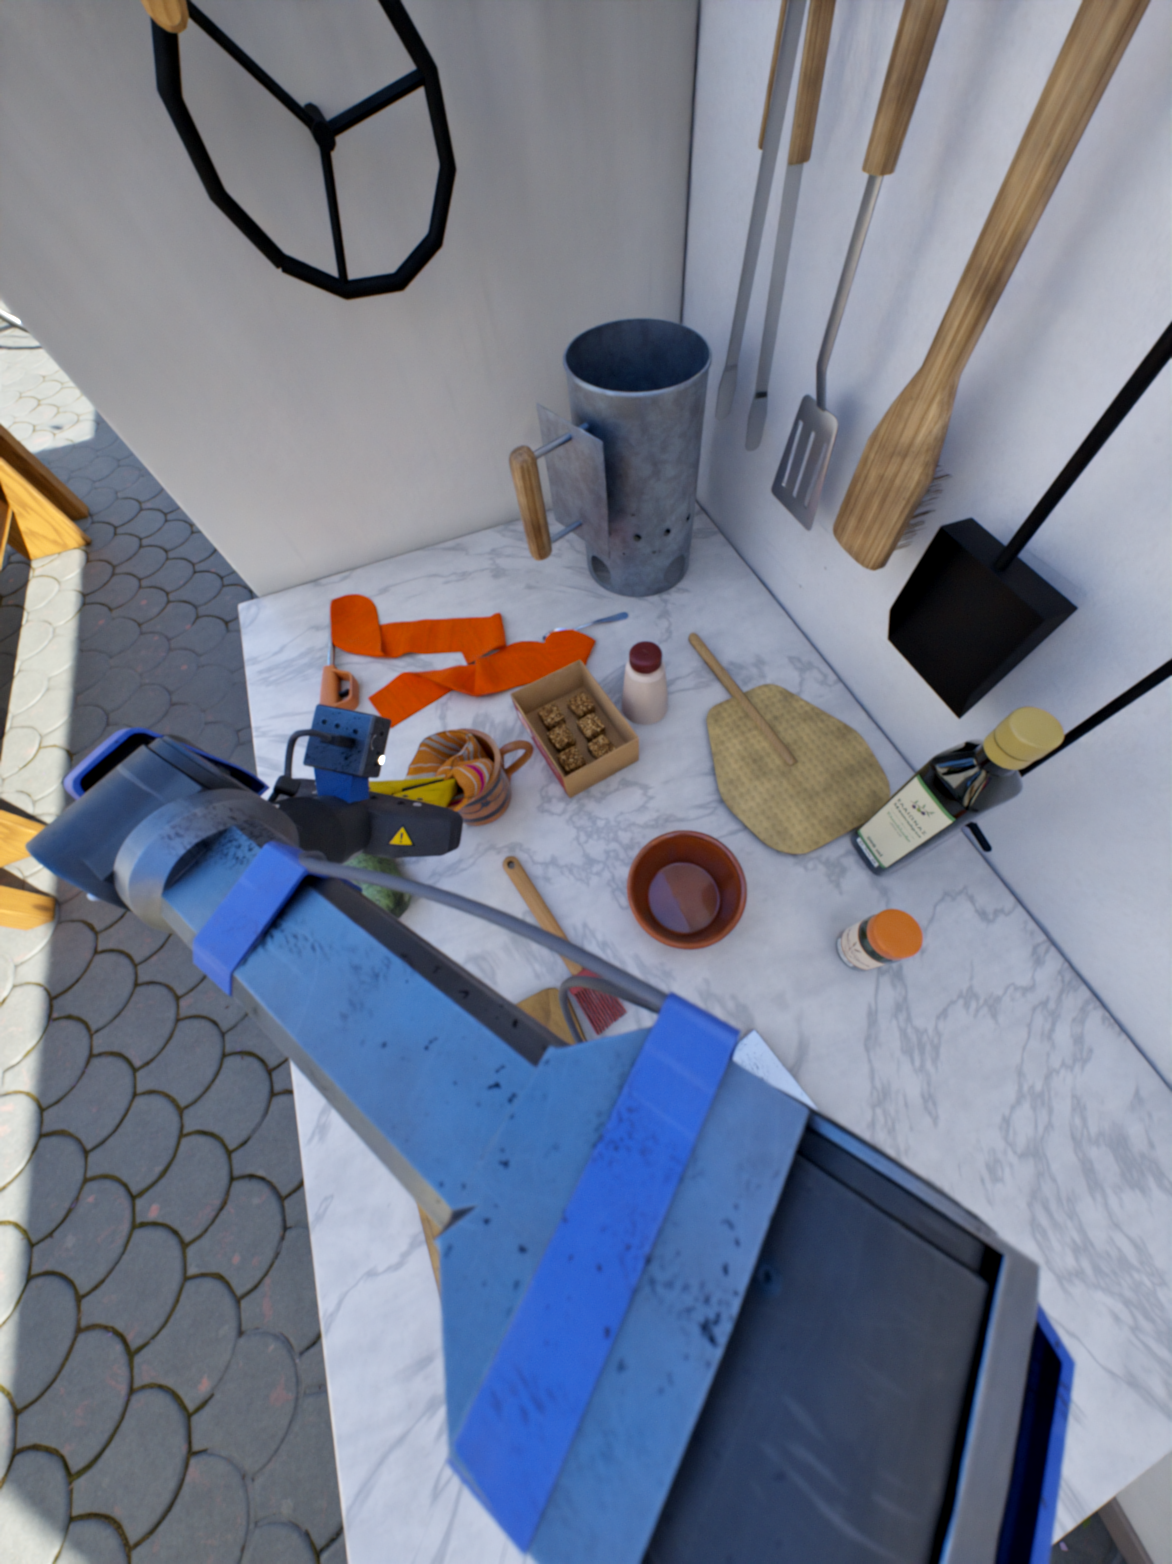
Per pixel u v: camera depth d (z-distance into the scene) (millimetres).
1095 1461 370
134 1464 959
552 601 780
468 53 474
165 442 611
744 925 551
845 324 493
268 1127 1199
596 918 558
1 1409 997
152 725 1743
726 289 626
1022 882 548
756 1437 88
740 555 825
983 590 428
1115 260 308
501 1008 134
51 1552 913
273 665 737
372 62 457
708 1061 112
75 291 494
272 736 680
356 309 583
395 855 357
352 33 442
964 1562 87
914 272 417
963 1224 100
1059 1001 508
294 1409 986
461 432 731
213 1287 1072
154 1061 1269
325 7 427
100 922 1434
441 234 518
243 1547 909
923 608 487
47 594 2054
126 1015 1320
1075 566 389
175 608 1996
